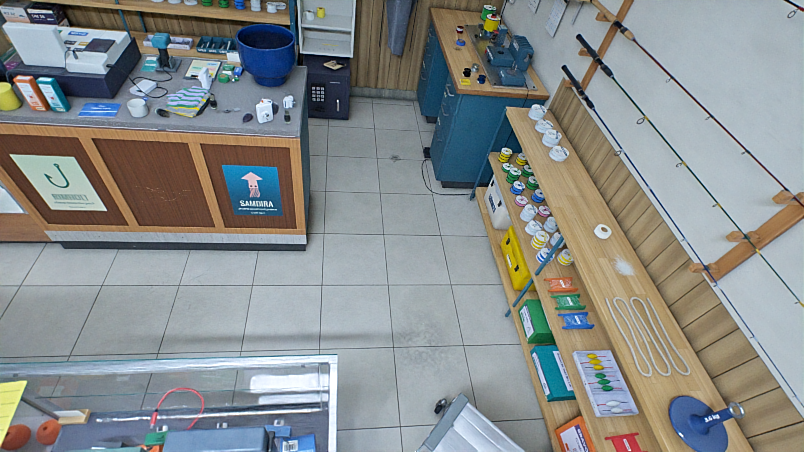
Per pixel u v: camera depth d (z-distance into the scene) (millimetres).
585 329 1860
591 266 1656
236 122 1792
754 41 1271
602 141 1983
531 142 2197
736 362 1307
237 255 2415
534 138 2227
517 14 2950
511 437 1931
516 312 2260
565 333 1832
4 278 2133
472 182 3034
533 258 2107
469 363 2151
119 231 2190
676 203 1548
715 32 1403
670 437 1235
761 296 1235
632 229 1773
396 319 2269
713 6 1412
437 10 3150
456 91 2407
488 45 2812
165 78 1947
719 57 1386
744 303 1286
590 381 1691
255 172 1954
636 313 1523
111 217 2111
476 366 2145
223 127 1761
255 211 2165
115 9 3011
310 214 2705
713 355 1386
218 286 2263
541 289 1980
